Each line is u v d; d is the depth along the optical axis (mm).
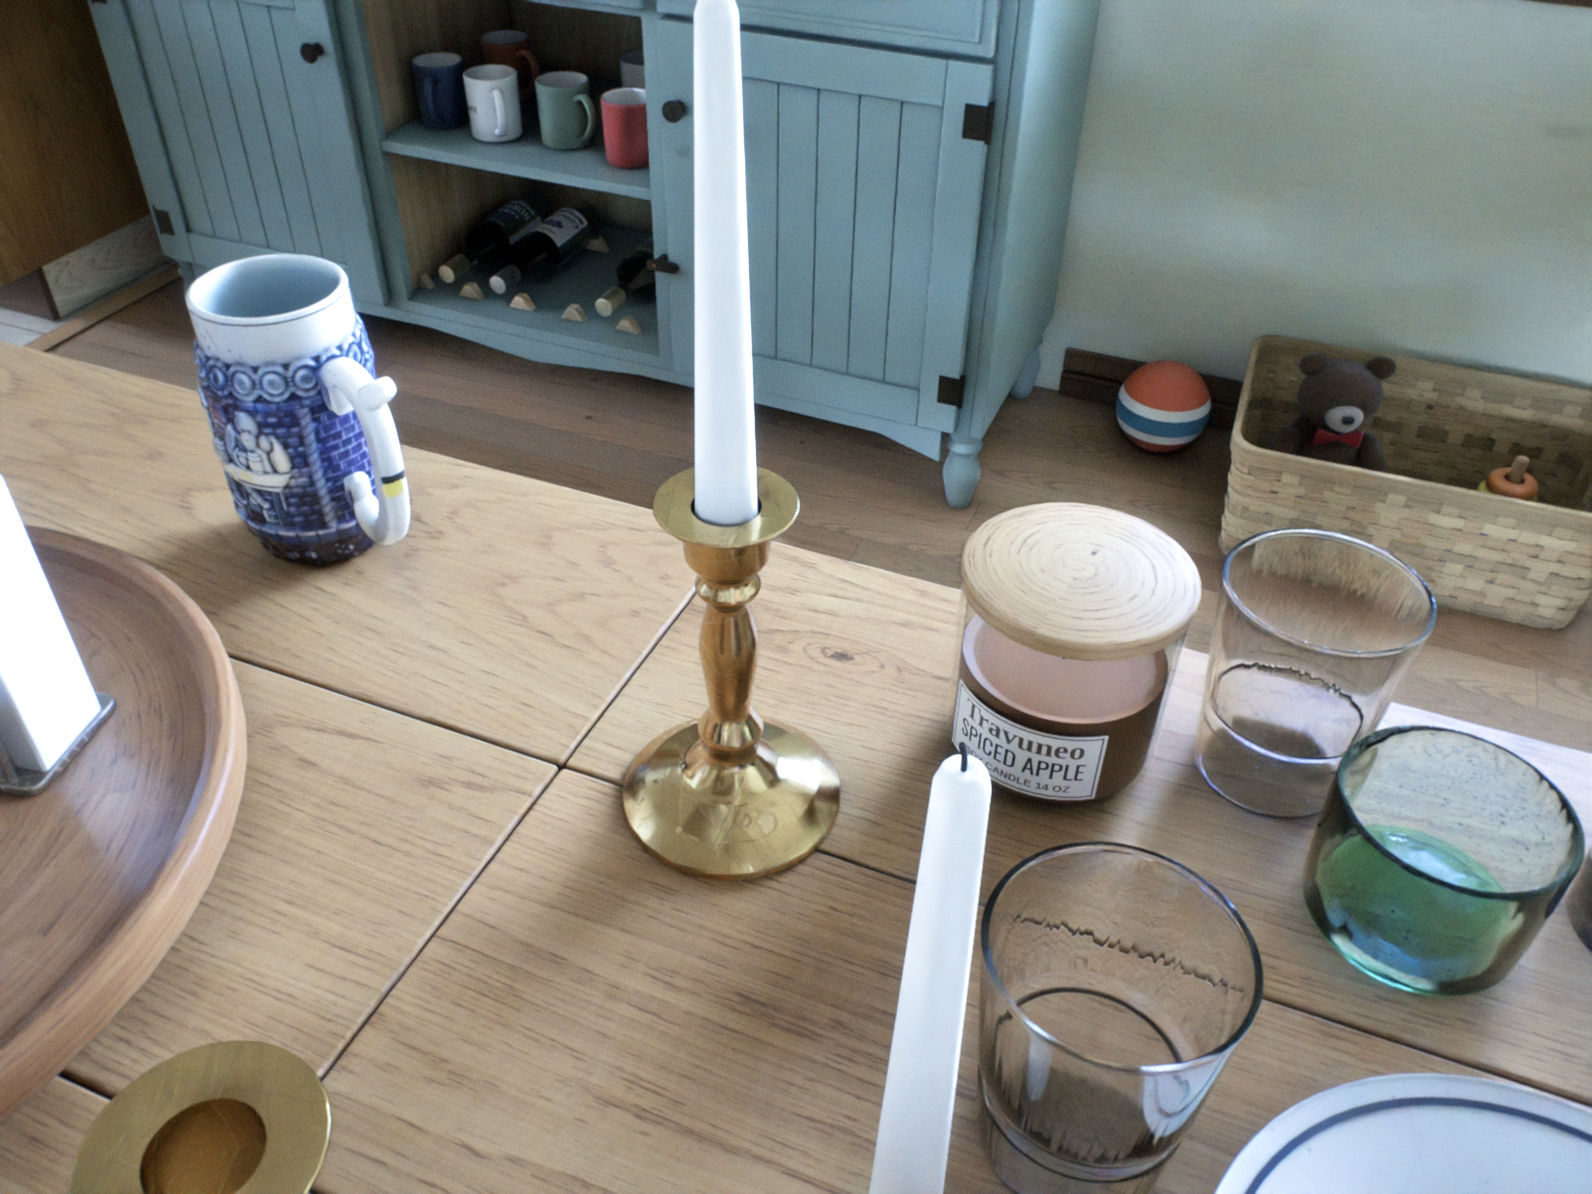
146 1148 278
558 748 578
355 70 2004
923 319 1860
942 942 302
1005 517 553
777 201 1844
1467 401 2037
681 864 523
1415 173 1927
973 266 1788
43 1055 414
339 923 503
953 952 305
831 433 2227
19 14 2270
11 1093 408
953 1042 329
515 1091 450
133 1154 276
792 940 501
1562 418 2002
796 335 1957
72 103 2408
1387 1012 481
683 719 593
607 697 604
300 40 1994
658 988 483
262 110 2101
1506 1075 463
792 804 537
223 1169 295
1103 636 494
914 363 1907
